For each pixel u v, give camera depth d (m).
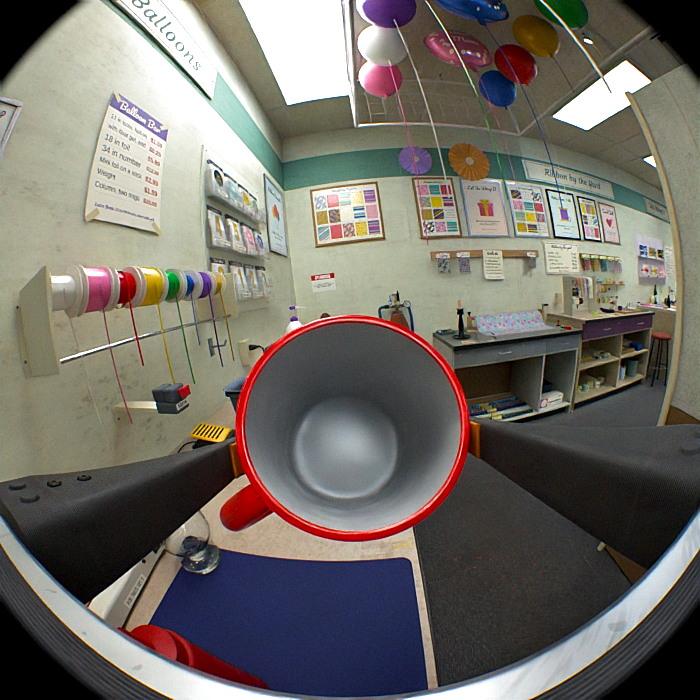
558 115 1.283
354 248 2.239
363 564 0.284
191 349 0.804
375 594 0.231
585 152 1.764
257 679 0.089
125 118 0.356
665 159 0.245
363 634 0.171
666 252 1.900
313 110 1.640
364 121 1.892
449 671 0.348
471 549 0.956
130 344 0.522
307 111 1.642
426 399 0.114
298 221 2.206
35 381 0.228
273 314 1.713
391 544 0.320
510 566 0.774
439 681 0.090
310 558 0.304
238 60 0.873
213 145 0.891
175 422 0.663
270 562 0.290
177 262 0.738
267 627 0.177
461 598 0.694
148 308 0.600
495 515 1.131
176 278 0.568
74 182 0.277
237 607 0.201
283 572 0.272
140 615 0.133
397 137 1.999
